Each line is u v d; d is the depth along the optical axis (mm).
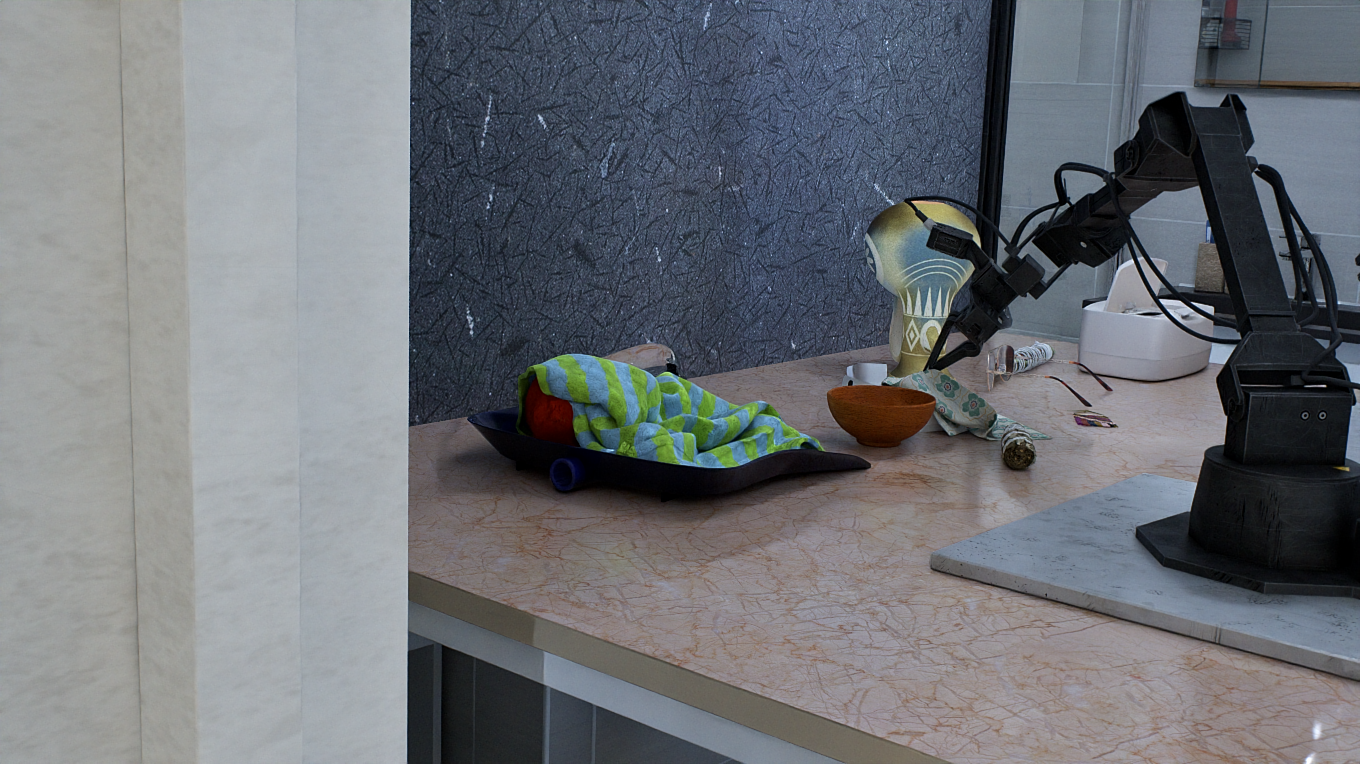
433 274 1675
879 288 2356
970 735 908
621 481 1418
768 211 2115
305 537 368
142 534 346
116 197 334
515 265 1767
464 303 1716
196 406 327
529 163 1759
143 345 336
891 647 1051
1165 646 1074
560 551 1243
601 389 1443
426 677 2320
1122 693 983
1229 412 1227
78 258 329
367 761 393
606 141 1850
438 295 1685
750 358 2134
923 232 2026
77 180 326
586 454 1421
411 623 1201
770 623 1090
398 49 366
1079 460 1642
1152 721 939
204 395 328
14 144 315
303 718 376
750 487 1474
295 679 357
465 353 1728
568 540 1275
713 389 1967
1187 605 1119
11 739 335
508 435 1477
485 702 2283
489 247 1732
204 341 326
